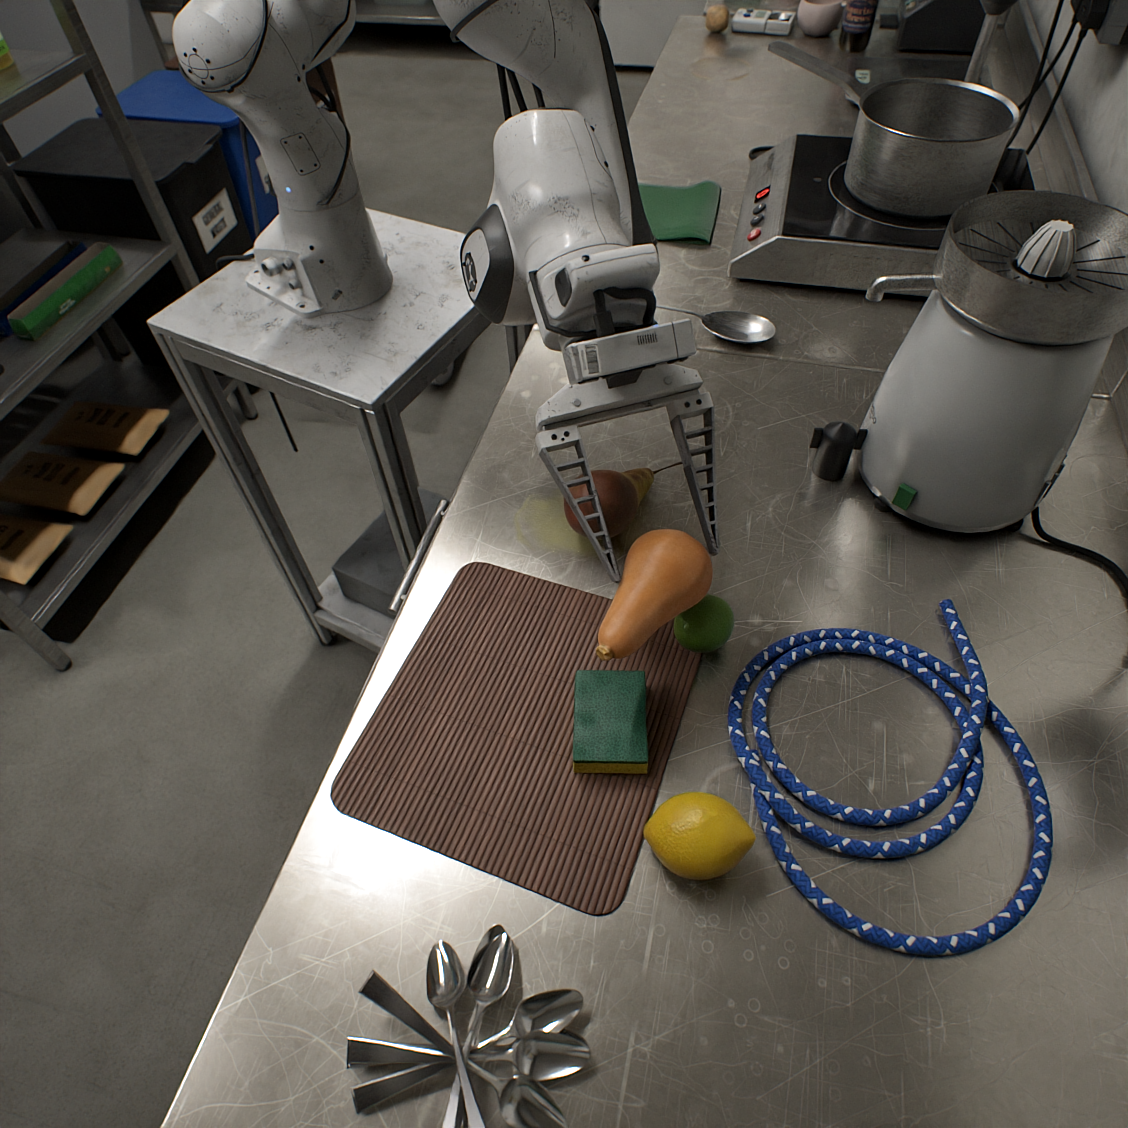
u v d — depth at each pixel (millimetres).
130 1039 1287
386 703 650
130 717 1666
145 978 1344
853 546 741
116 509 1840
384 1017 507
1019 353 604
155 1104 1229
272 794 1545
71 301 1661
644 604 565
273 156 951
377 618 1623
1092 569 713
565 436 580
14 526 1725
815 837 559
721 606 644
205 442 2218
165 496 2086
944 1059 482
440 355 1072
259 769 1580
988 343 612
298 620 1811
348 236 1044
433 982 513
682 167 1247
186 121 2020
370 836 582
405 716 642
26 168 1865
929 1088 473
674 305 1004
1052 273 601
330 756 1592
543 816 584
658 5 3574
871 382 892
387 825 585
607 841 571
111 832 1509
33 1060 1273
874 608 695
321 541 1963
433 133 3481
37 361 1554
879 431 737
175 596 1869
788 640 664
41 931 1399
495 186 623
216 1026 508
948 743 612
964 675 649
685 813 528
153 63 2554
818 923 533
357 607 1643
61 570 1726
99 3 2320
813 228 969
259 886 1434
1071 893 539
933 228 958
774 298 1006
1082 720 620
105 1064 1266
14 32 2084
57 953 1374
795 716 631
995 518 716
